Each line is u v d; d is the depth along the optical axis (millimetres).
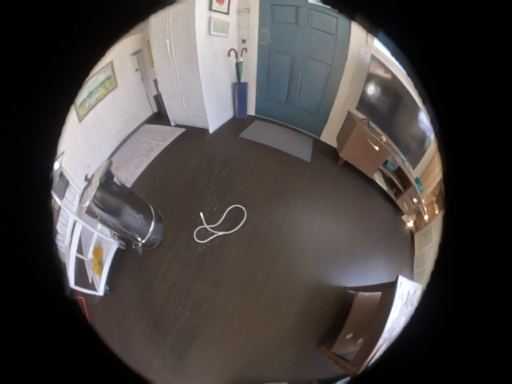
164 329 338
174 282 515
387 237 593
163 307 421
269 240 660
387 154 494
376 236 619
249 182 852
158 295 455
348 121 721
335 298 457
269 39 518
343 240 638
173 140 1155
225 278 555
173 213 725
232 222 709
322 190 833
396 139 410
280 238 665
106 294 283
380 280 419
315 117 1038
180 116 1136
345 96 645
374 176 766
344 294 457
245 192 811
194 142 1103
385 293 163
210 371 207
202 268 573
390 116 337
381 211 734
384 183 730
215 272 568
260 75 931
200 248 627
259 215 733
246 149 1030
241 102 1165
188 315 427
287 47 540
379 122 480
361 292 339
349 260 565
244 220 713
